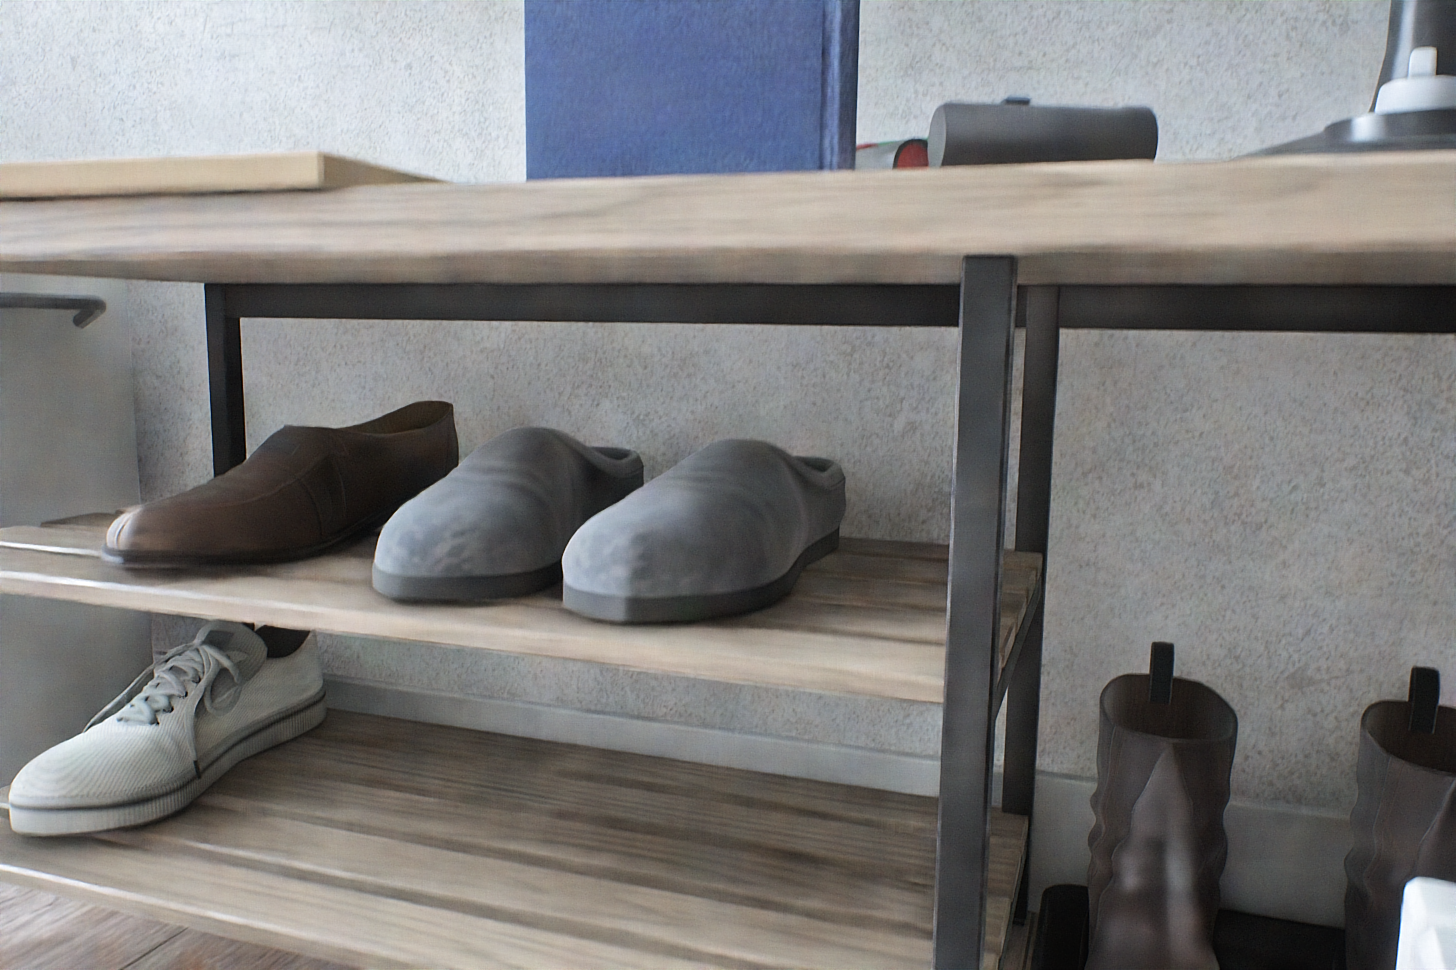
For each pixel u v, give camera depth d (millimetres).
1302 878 736
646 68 551
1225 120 705
